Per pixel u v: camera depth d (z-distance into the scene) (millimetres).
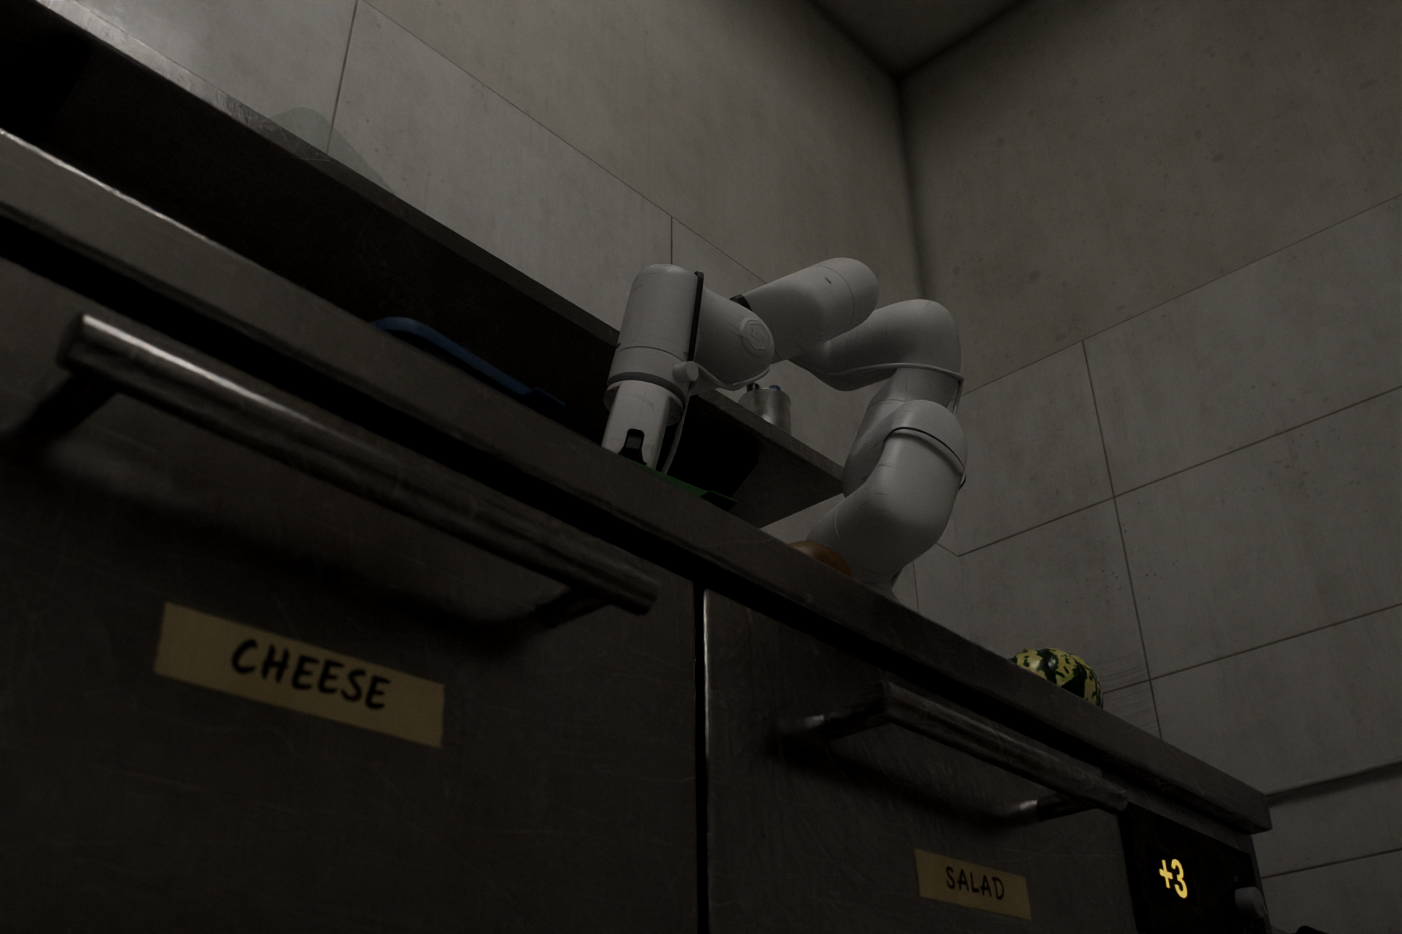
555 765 652
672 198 2320
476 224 1896
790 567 847
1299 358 2286
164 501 544
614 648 715
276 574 572
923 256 3020
